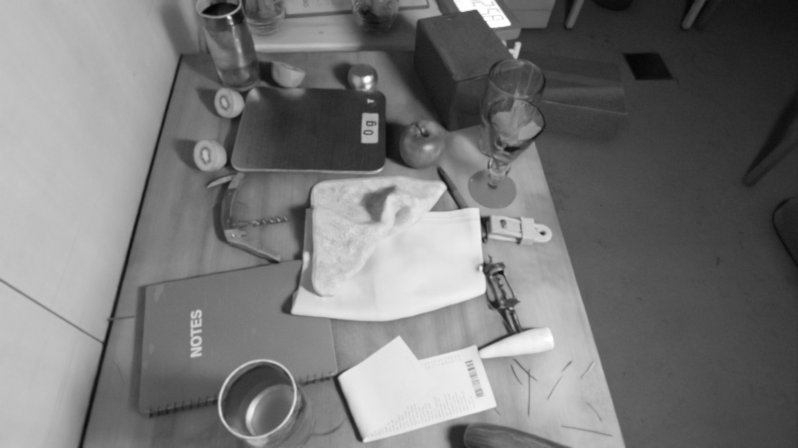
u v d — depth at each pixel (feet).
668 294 5.239
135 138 2.060
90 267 1.677
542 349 1.725
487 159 2.289
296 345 1.710
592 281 5.277
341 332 1.786
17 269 1.316
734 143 6.584
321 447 1.568
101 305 1.736
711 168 6.301
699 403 4.604
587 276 5.308
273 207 2.073
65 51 1.577
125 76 1.990
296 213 2.063
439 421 1.631
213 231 1.991
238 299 1.793
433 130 2.115
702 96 7.088
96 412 1.584
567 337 1.823
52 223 1.479
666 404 4.584
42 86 1.454
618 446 1.618
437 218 2.080
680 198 5.990
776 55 7.778
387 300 1.811
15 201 1.320
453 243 2.015
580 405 1.687
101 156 1.781
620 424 4.461
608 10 8.176
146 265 1.890
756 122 6.849
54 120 1.508
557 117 6.266
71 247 1.572
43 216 1.437
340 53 2.656
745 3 8.594
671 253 5.534
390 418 1.626
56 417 1.447
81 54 1.671
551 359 1.773
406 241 1.982
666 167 6.263
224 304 1.779
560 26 7.833
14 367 1.284
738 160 6.411
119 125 1.926
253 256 1.938
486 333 1.815
